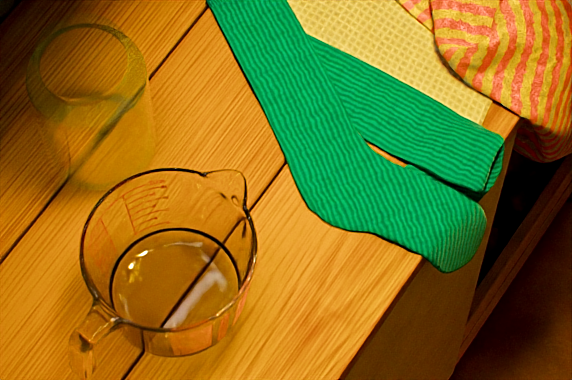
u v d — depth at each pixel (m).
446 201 1.532
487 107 1.583
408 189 1.538
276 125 1.572
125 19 1.627
